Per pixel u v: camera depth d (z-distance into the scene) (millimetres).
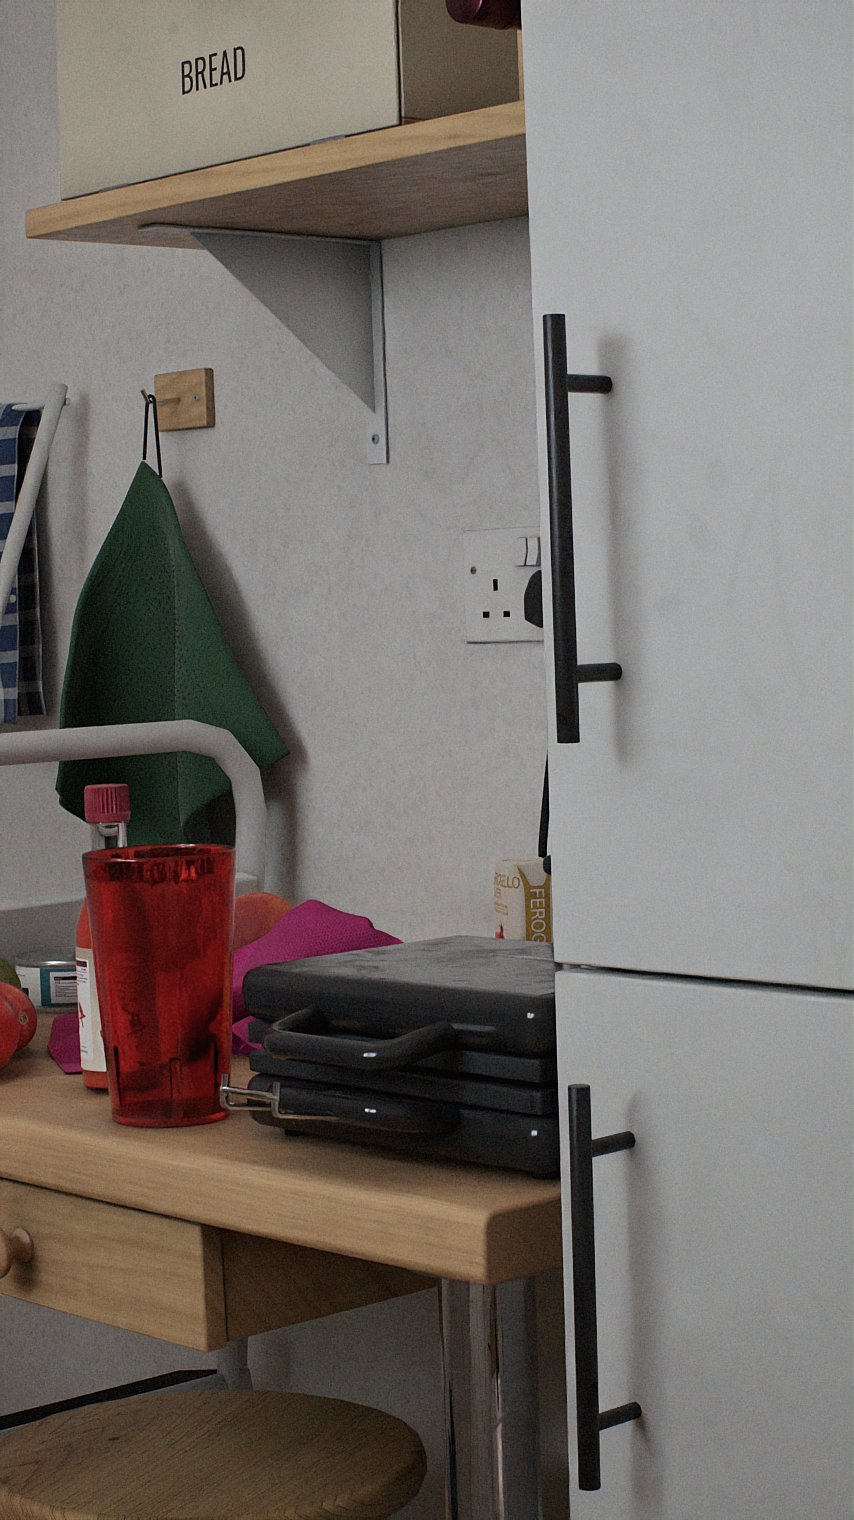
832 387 1136
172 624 2372
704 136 1174
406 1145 1428
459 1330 1372
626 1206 1255
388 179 1858
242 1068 1746
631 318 1213
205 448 2356
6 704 2516
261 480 2306
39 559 2541
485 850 2146
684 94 1180
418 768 2193
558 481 1203
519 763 2112
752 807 1185
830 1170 1167
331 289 2156
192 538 2377
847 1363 1167
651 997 1235
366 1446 1923
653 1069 1237
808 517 1151
